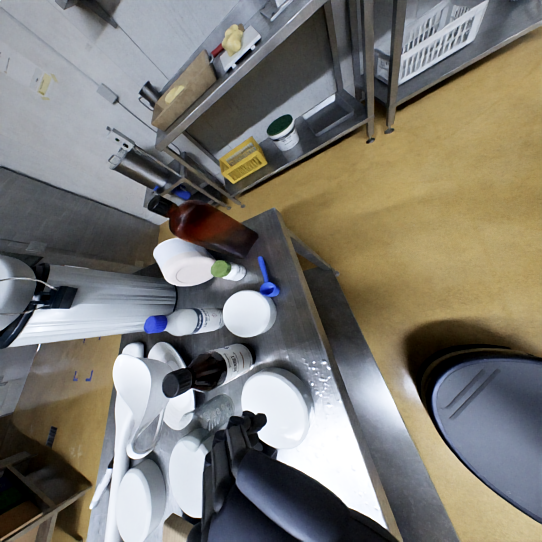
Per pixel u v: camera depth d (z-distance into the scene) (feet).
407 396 2.629
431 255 3.040
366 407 2.244
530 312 2.321
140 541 0.918
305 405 0.756
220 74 3.090
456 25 2.966
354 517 0.271
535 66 3.189
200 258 1.186
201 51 3.578
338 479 0.689
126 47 3.498
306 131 4.659
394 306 3.064
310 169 5.093
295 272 1.081
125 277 1.377
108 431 1.461
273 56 3.924
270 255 1.221
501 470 1.598
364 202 3.955
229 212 6.369
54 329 0.997
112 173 6.012
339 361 2.551
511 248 2.596
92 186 6.377
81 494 5.052
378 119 4.494
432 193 3.342
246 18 3.275
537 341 2.221
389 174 3.880
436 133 3.667
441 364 2.156
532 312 2.313
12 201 5.032
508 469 1.583
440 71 3.319
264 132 5.470
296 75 4.292
